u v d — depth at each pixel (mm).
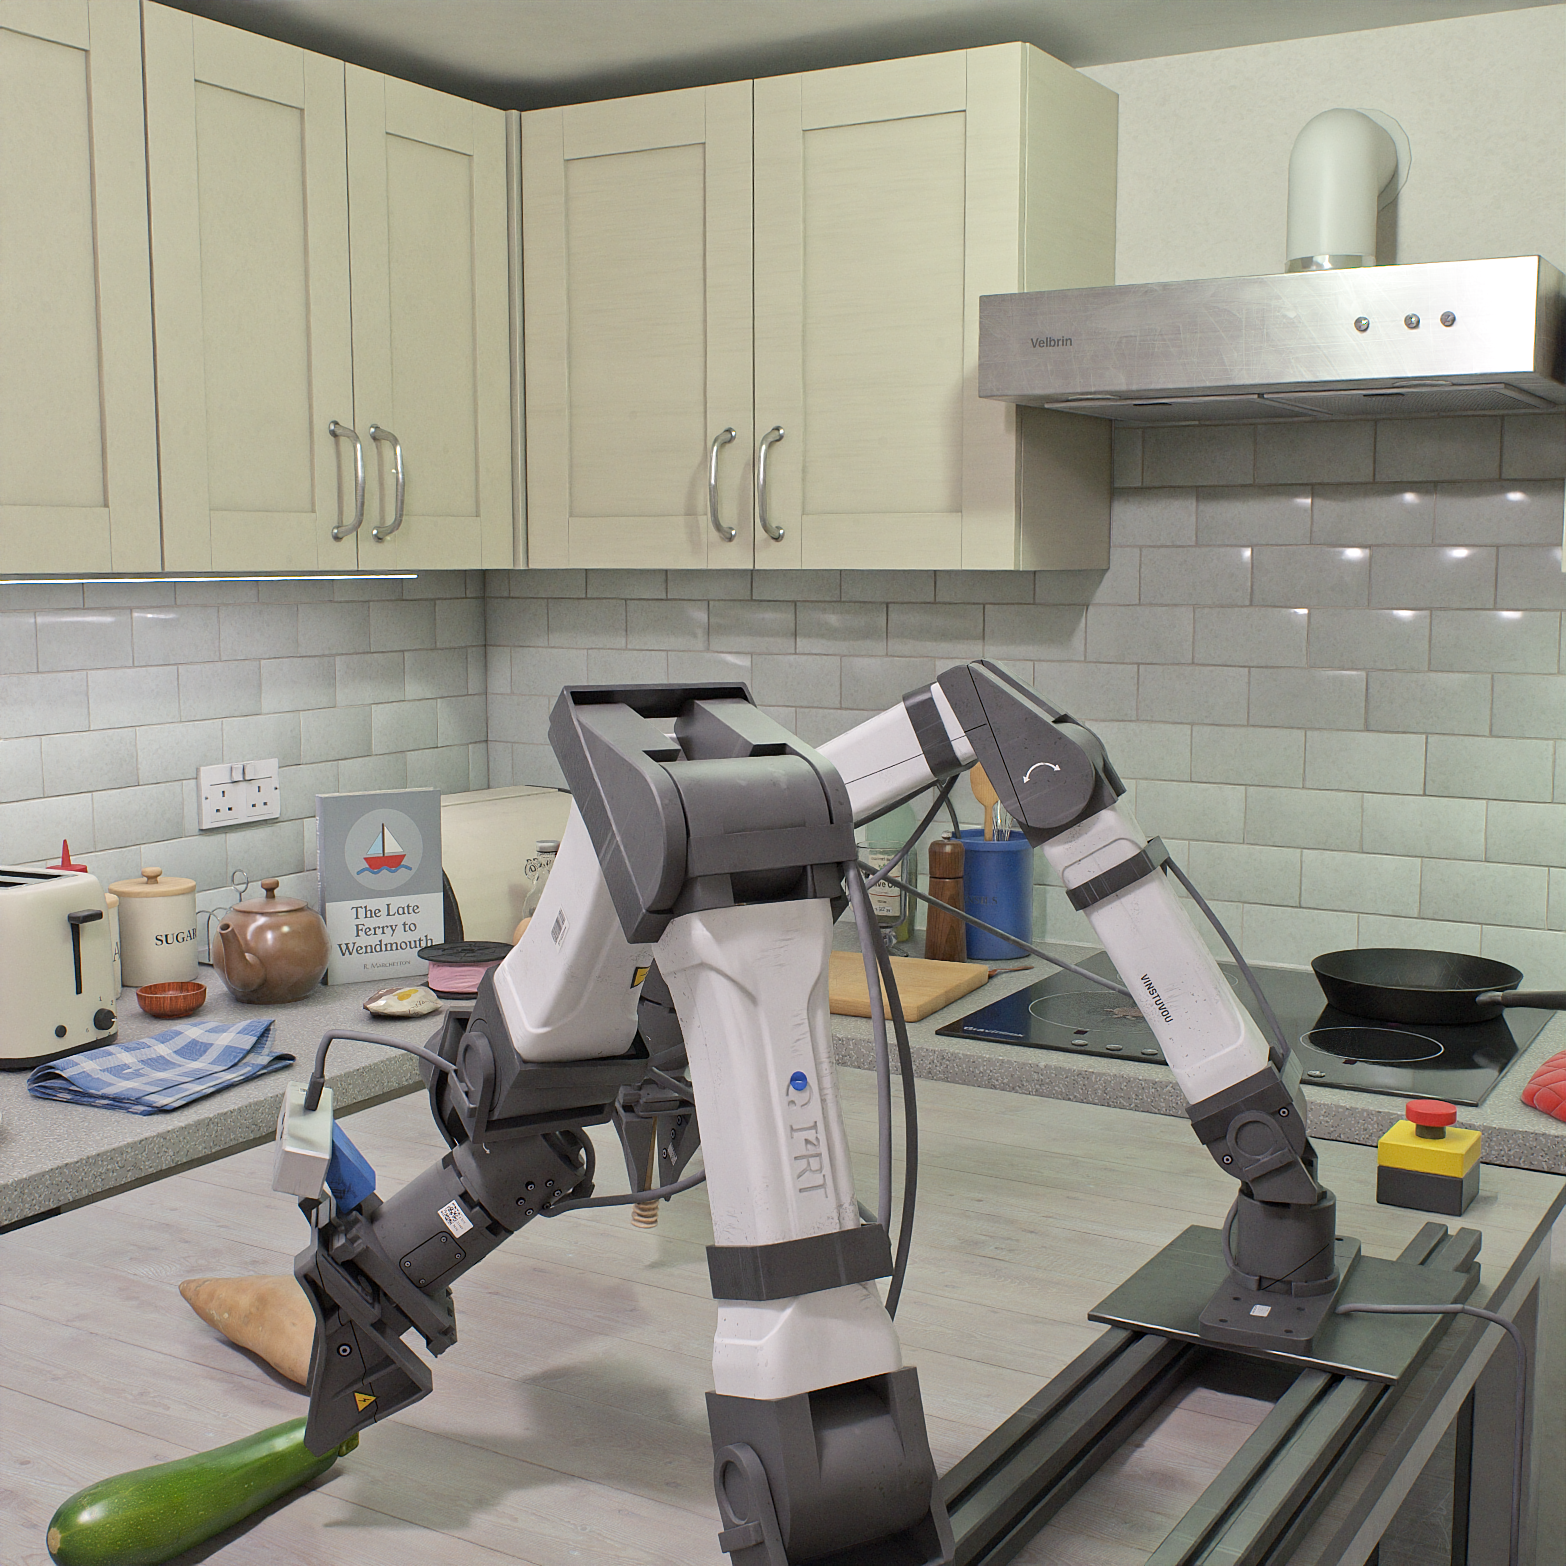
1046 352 2182
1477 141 2366
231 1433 1192
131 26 2115
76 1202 1823
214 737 2706
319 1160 999
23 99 2013
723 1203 809
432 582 3081
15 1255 1496
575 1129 1057
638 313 2621
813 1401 789
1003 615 2738
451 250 2600
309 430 2393
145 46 2134
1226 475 2560
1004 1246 1513
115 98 2103
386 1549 1052
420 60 2561
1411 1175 1595
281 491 2359
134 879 2537
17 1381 1267
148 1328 1354
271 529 2338
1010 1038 2181
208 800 2691
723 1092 803
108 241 2106
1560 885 2404
